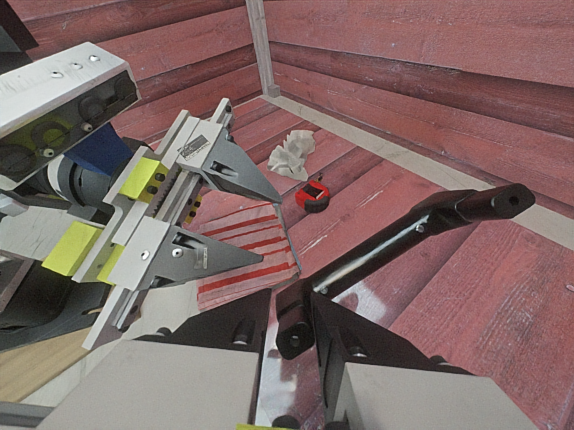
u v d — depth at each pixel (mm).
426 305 251
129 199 122
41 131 84
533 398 191
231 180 136
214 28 562
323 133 538
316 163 460
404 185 382
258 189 141
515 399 192
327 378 71
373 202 366
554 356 207
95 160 112
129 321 116
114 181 120
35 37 398
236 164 140
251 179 141
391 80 398
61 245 110
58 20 402
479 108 314
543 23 229
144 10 463
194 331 64
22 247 419
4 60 102
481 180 366
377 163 432
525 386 196
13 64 106
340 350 60
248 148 541
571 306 231
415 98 381
